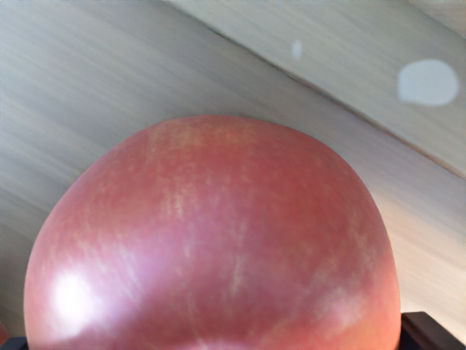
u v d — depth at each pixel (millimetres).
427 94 144
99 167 120
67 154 167
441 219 172
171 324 98
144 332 99
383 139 166
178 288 98
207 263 99
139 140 121
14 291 179
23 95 163
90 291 101
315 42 141
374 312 107
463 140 147
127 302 99
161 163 109
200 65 160
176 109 164
